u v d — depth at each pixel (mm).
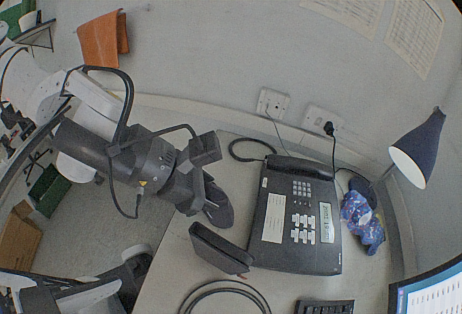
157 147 198
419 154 140
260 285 256
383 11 111
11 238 298
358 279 255
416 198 280
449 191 136
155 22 302
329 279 263
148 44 361
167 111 556
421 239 207
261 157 478
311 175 400
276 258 263
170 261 265
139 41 353
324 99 374
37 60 358
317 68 318
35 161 934
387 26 137
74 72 96
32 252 489
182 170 238
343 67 286
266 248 277
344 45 242
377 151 416
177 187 225
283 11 233
